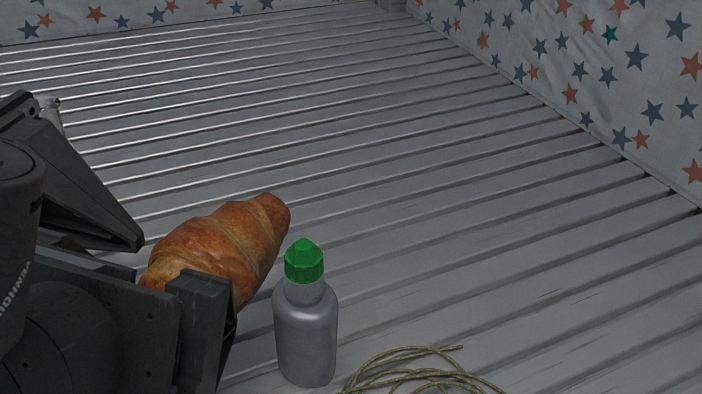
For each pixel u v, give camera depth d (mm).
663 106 618
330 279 503
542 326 470
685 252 551
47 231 287
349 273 510
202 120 711
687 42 576
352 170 650
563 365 440
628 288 509
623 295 502
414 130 712
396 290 496
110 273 257
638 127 654
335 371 428
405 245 542
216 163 648
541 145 696
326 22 990
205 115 726
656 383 431
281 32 946
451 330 463
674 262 539
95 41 888
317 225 574
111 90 764
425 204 594
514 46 810
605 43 667
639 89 641
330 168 639
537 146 694
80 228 366
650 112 635
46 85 767
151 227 548
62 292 235
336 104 763
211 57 858
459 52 910
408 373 424
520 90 812
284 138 685
